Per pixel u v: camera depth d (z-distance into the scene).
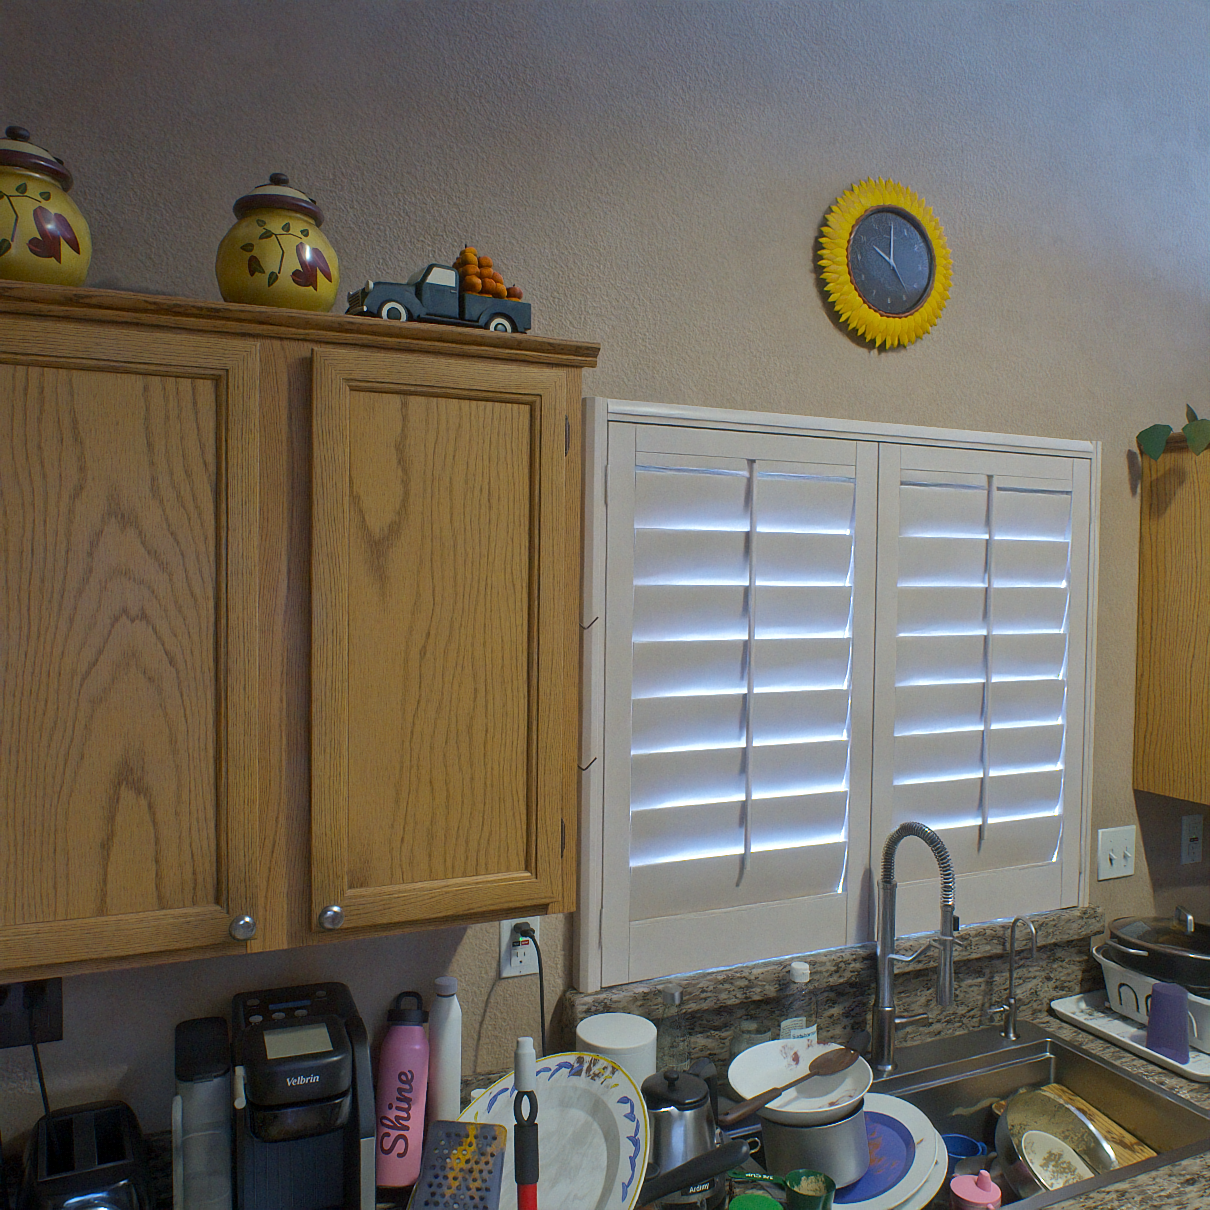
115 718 1.215
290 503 1.300
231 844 1.264
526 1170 1.150
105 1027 1.511
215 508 1.253
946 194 2.096
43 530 1.178
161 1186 1.528
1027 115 2.179
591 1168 1.398
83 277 1.304
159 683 1.234
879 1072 1.969
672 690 1.856
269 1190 1.422
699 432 1.842
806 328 1.968
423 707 1.366
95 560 1.201
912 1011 2.103
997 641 2.147
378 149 1.630
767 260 1.928
